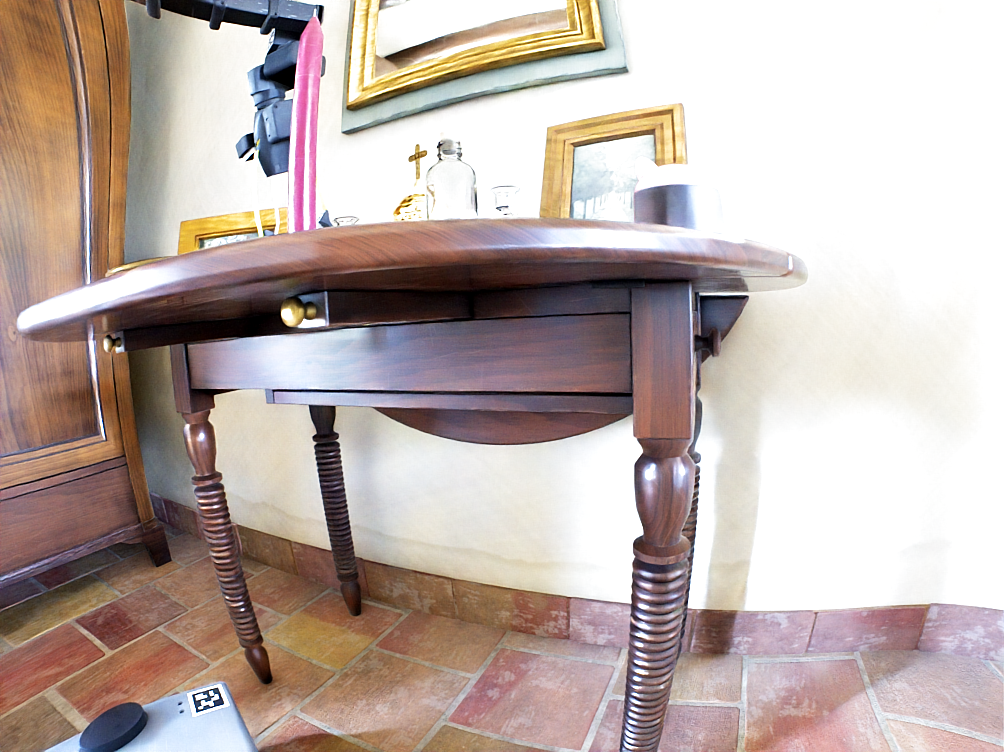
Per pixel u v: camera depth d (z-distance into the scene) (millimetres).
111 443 1121
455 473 1033
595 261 243
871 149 627
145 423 1545
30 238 882
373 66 916
